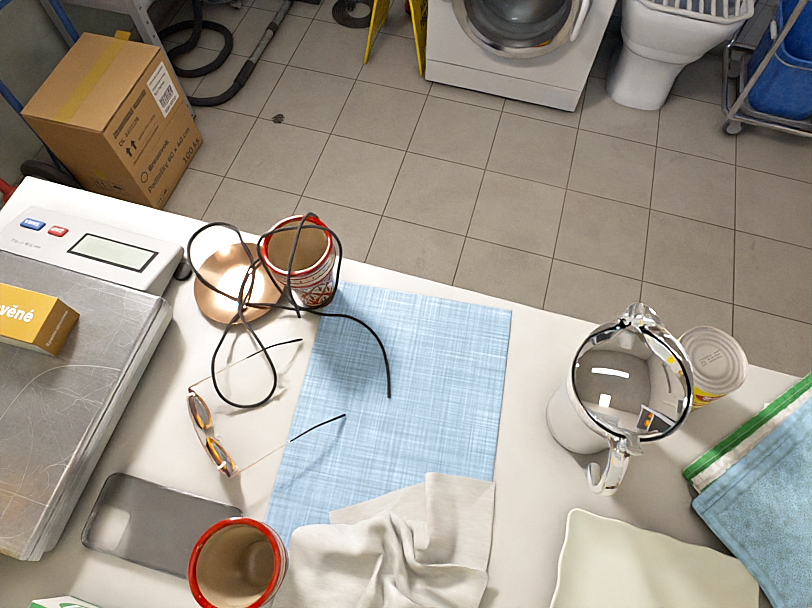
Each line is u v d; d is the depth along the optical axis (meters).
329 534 0.550
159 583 0.545
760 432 0.601
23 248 0.665
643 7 1.640
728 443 0.604
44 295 0.565
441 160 1.929
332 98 2.059
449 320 0.675
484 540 0.563
